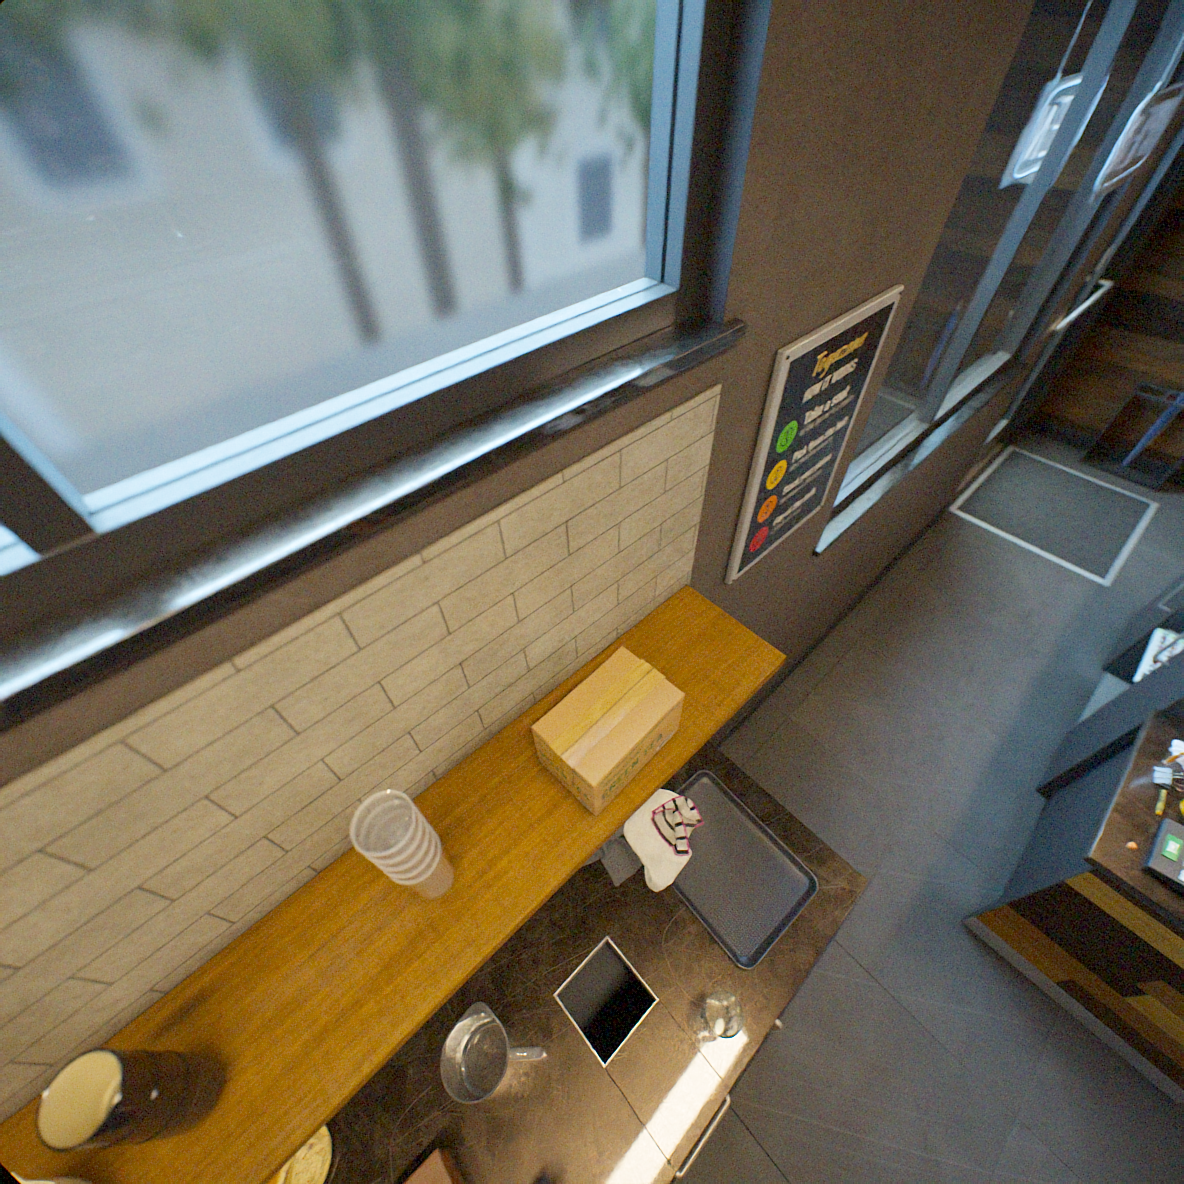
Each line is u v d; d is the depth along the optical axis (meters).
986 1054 1.713
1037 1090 1.658
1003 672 2.624
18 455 0.363
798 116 0.628
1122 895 1.389
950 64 0.783
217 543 0.471
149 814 0.526
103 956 0.586
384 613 0.598
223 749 0.545
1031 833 2.140
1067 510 3.381
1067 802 1.912
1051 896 1.566
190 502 0.449
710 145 0.620
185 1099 0.567
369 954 0.716
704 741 0.925
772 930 1.166
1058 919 1.590
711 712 0.944
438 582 0.630
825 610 2.423
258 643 0.512
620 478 0.768
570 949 1.153
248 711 0.541
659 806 1.315
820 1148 1.582
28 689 0.381
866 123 0.723
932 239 1.069
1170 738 1.595
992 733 2.417
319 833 0.733
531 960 1.141
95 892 0.533
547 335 0.628
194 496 0.449
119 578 0.443
